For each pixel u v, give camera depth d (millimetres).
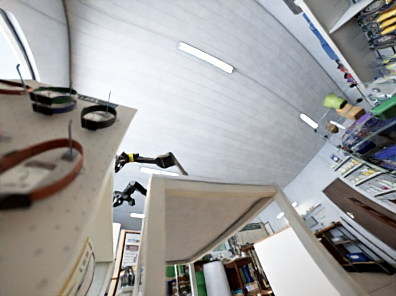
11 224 140
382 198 3242
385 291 2004
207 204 452
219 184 384
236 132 3669
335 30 1569
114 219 5328
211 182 383
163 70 2510
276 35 2366
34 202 162
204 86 2826
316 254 275
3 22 1271
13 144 213
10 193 129
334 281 247
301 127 4019
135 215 5193
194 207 450
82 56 2044
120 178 3937
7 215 145
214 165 4263
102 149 312
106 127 362
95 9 1725
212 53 2462
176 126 3264
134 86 2575
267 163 4727
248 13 2087
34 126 263
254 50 2515
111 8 1753
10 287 115
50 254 132
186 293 4321
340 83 3098
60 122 312
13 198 128
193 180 364
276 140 4132
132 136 3208
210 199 436
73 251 141
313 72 2955
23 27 1340
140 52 2240
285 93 3209
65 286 246
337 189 4125
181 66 2522
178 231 559
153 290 147
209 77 2731
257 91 3072
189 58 2457
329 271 253
